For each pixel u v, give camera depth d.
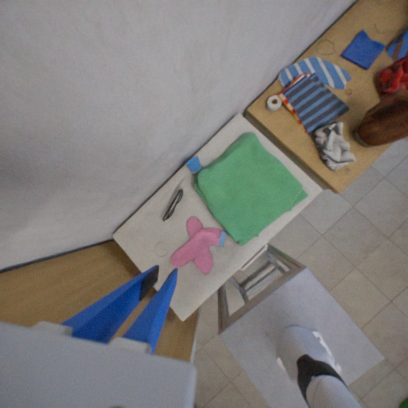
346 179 0.544
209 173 0.500
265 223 0.517
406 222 1.276
